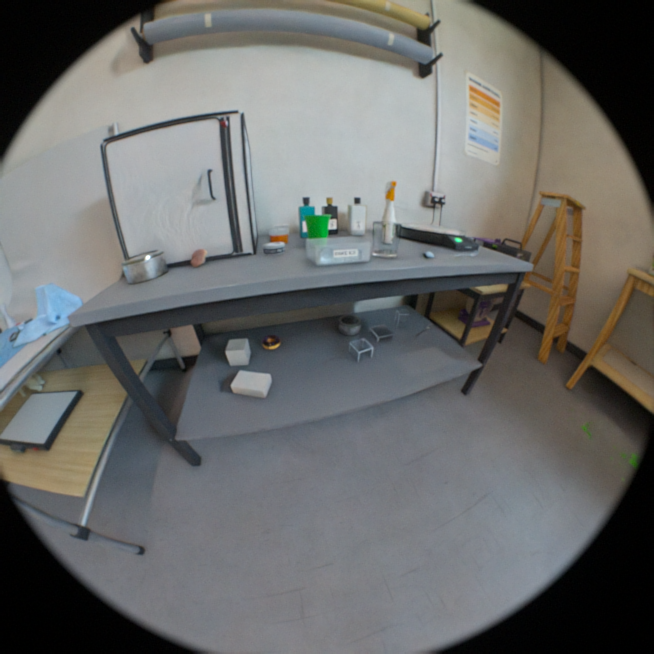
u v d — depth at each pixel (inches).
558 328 43.15
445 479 25.15
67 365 37.09
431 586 13.00
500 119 34.64
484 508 19.81
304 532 20.71
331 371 35.42
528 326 60.93
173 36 14.08
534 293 58.11
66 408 19.76
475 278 22.91
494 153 39.90
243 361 36.63
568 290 42.49
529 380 39.49
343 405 29.18
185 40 16.69
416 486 25.08
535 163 43.32
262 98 26.64
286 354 39.64
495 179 44.16
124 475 23.89
